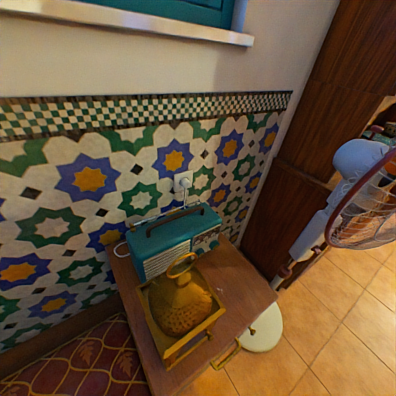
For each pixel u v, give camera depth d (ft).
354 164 1.527
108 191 1.847
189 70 1.612
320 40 2.289
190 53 1.536
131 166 1.829
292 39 2.040
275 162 3.303
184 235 1.813
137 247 1.649
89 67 1.235
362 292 4.599
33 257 1.807
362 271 5.058
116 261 2.126
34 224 1.627
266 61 2.016
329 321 4.003
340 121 2.421
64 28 1.075
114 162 1.707
